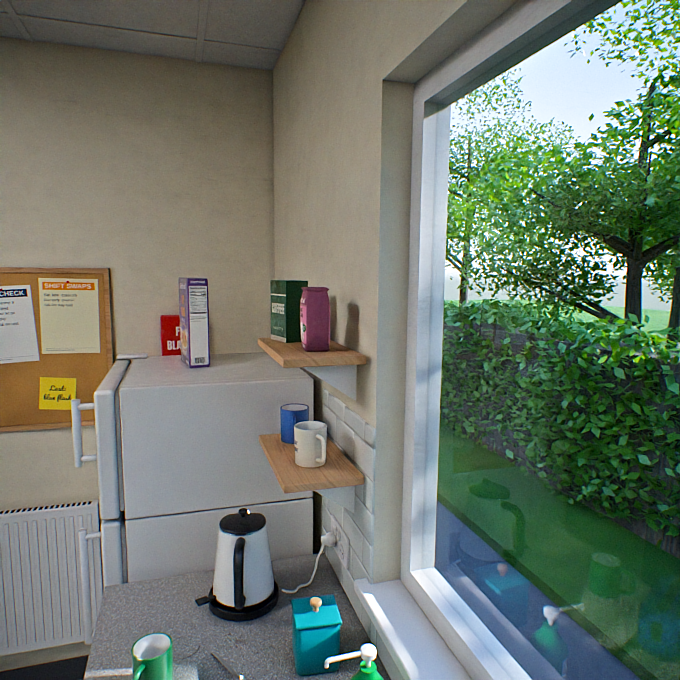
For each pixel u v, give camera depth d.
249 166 2.197
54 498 2.138
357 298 1.235
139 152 2.066
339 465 1.253
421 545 1.161
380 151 1.071
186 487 1.466
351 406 1.303
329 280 1.458
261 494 1.534
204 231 2.177
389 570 1.203
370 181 1.131
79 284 2.052
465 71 0.882
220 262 2.212
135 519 1.439
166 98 2.070
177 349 2.167
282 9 1.670
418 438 1.124
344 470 1.222
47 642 2.155
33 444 2.089
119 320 2.124
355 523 1.283
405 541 1.180
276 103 2.120
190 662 1.139
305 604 1.155
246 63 2.106
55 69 1.946
